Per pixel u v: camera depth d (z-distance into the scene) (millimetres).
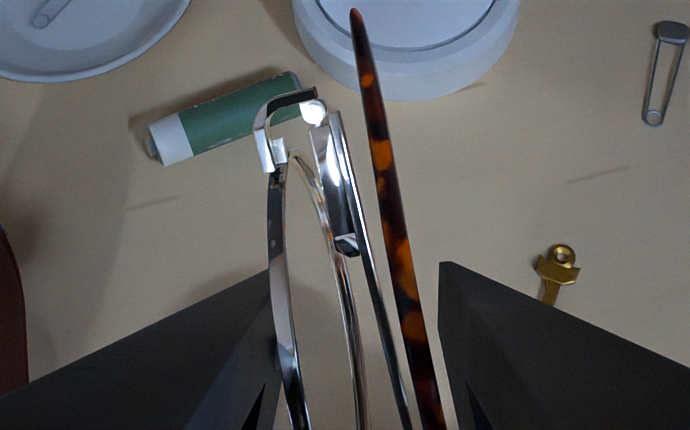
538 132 371
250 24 391
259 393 126
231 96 363
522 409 101
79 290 352
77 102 380
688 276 349
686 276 350
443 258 354
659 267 351
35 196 365
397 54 360
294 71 383
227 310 123
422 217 360
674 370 102
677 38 382
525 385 100
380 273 352
